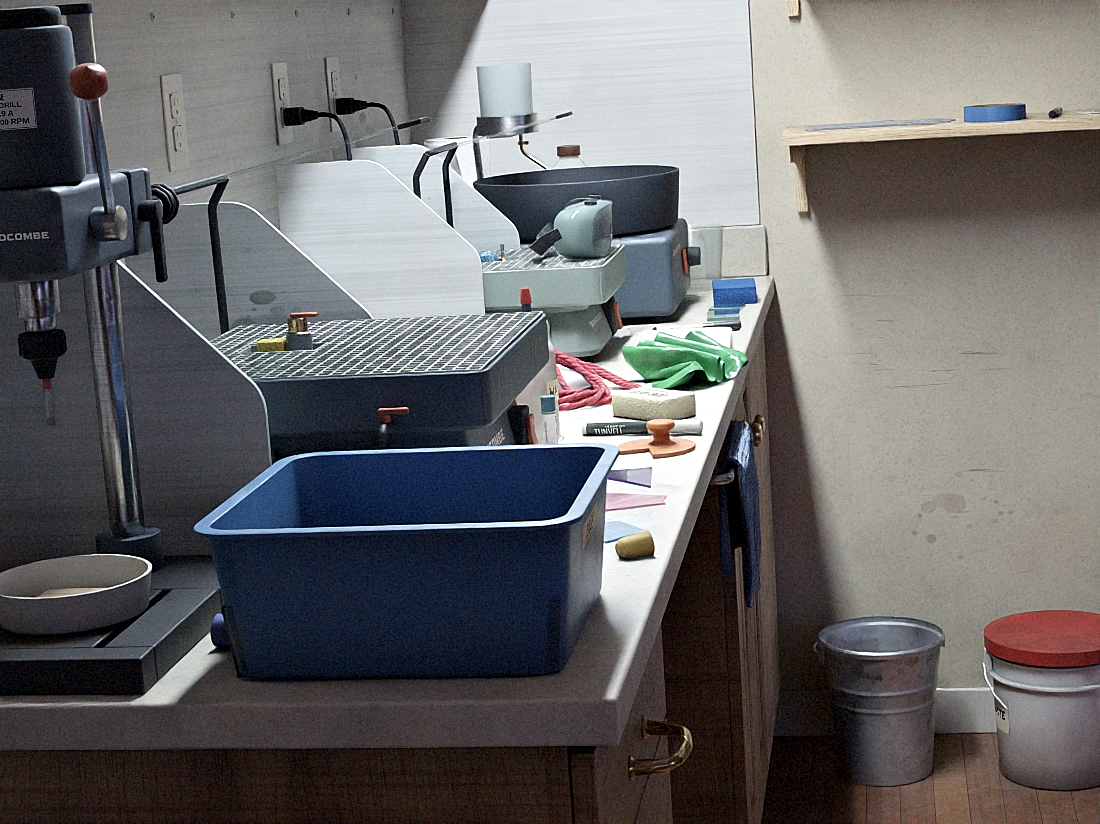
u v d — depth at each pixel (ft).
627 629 5.247
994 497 12.085
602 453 5.565
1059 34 11.520
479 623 4.877
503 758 4.831
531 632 4.865
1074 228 11.715
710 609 9.312
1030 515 12.073
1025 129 10.887
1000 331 11.892
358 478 5.716
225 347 6.763
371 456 5.704
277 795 4.939
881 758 11.561
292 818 4.944
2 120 5.054
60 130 5.114
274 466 5.607
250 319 7.326
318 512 5.735
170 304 7.361
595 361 9.392
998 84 11.625
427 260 9.196
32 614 5.187
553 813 4.839
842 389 12.099
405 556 4.854
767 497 11.784
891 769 11.572
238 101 8.902
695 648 9.359
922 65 11.669
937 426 12.055
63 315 5.958
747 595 8.161
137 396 5.971
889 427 12.100
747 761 9.549
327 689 4.926
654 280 10.320
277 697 4.891
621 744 5.280
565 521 4.777
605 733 4.738
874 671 11.421
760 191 11.948
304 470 5.717
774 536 12.334
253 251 7.275
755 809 9.988
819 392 12.123
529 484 5.640
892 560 12.252
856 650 12.038
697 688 9.394
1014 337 11.887
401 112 11.943
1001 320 11.879
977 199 11.767
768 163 11.910
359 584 4.893
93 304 5.638
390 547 4.853
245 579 4.933
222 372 5.917
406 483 5.695
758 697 10.506
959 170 11.751
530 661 4.887
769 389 12.165
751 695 9.958
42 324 5.215
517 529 4.761
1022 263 11.798
